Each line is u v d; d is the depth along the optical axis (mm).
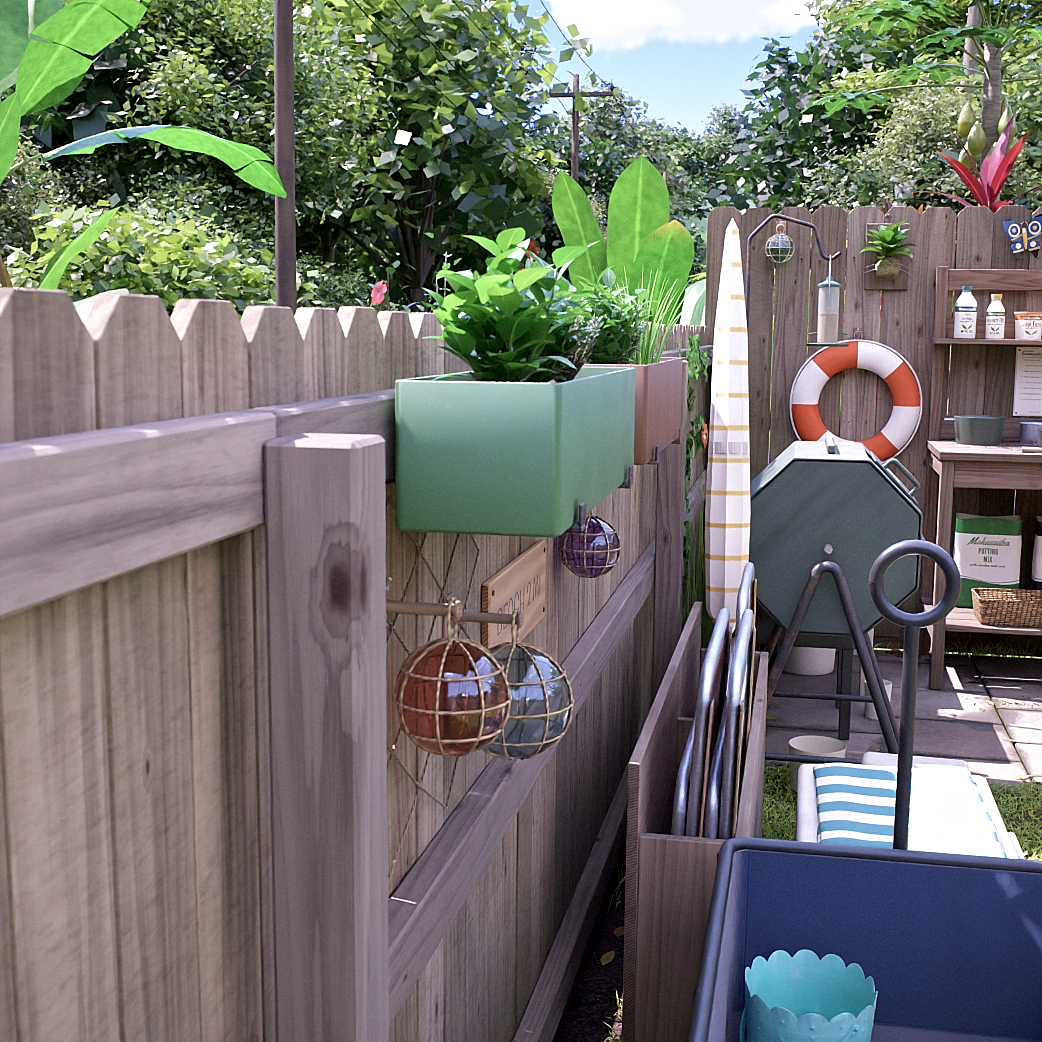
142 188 29660
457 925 1620
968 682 4963
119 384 770
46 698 709
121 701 787
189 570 869
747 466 3276
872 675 3422
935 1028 1960
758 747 2636
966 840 2277
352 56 40714
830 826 2348
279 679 897
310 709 895
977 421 4975
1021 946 1919
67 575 651
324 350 1099
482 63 38671
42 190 26896
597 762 2767
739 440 3247
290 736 901
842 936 1972
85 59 7567
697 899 2103
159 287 21723
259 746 996
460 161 45549
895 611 1927
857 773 2624
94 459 672
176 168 27304
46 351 697
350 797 898
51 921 721
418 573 1396
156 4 29211
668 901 2113
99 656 762
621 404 1463
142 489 722
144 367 799
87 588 747
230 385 920
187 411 857
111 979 788
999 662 5269
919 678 5016
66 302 714
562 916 2396
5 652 670
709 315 5435
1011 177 22987
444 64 36816
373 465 901
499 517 1123
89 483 668
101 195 29647
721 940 1676
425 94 38034
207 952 916
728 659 2638
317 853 909
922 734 4316
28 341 680
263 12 30112
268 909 1023
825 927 1976
